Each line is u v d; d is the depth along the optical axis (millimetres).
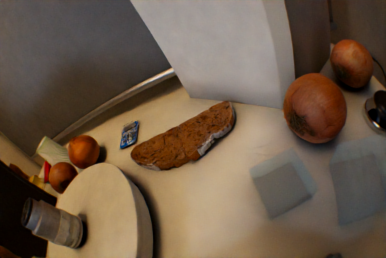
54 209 144
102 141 374
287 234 121
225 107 236
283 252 112
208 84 256
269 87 193
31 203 115
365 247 67
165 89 386
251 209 153
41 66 269
